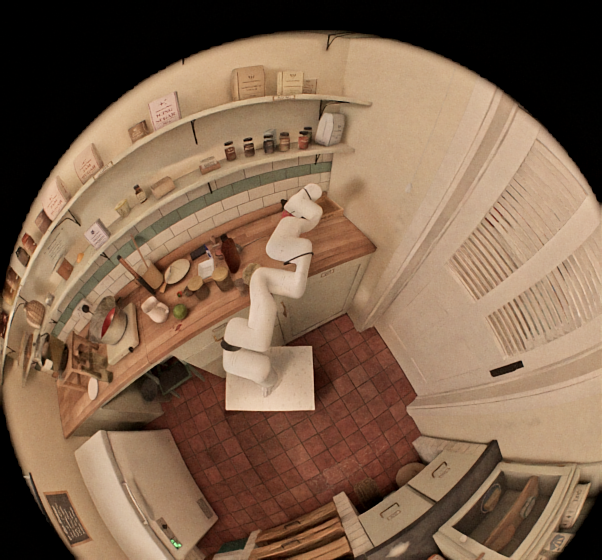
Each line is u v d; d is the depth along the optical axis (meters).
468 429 0.941
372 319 1.592
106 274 0.601
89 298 0.590
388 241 0.908
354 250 0.964
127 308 0.729
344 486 1.405
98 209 0.309
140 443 0.926
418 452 1.484
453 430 1.096
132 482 0.640
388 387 1.677
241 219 0.935
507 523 0.316
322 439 1.520
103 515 0.383
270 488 1.364
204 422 1.482
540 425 0.418
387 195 0.715
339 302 1.491
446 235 0.710
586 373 0.177
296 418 1.556
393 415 1.605
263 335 0.599
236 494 1.316
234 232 0.967
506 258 0.493
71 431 0.509
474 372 0.934
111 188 0.288
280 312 1.118
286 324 1.310
